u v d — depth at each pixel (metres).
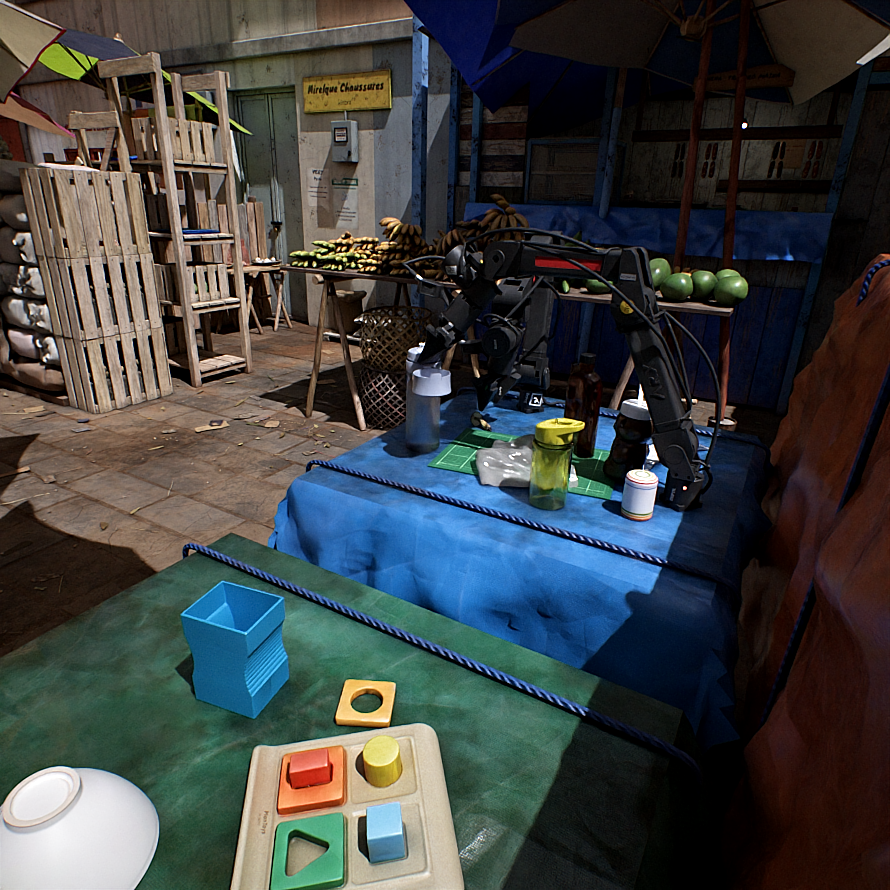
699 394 4.398
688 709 0.822
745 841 0.638
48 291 3.612
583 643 0.891
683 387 1.023
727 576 0.899
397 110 5.300
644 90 4.102
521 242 1.043
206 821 0.553
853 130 3.457
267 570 0.928
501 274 1.091
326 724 0.660
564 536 0.970
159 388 4.136
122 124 3.952
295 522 1.141
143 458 3.163
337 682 0.717
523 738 0.649
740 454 1.315
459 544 0.972
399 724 0.663
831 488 0.738
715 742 0.802
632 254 0.957
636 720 0.676
